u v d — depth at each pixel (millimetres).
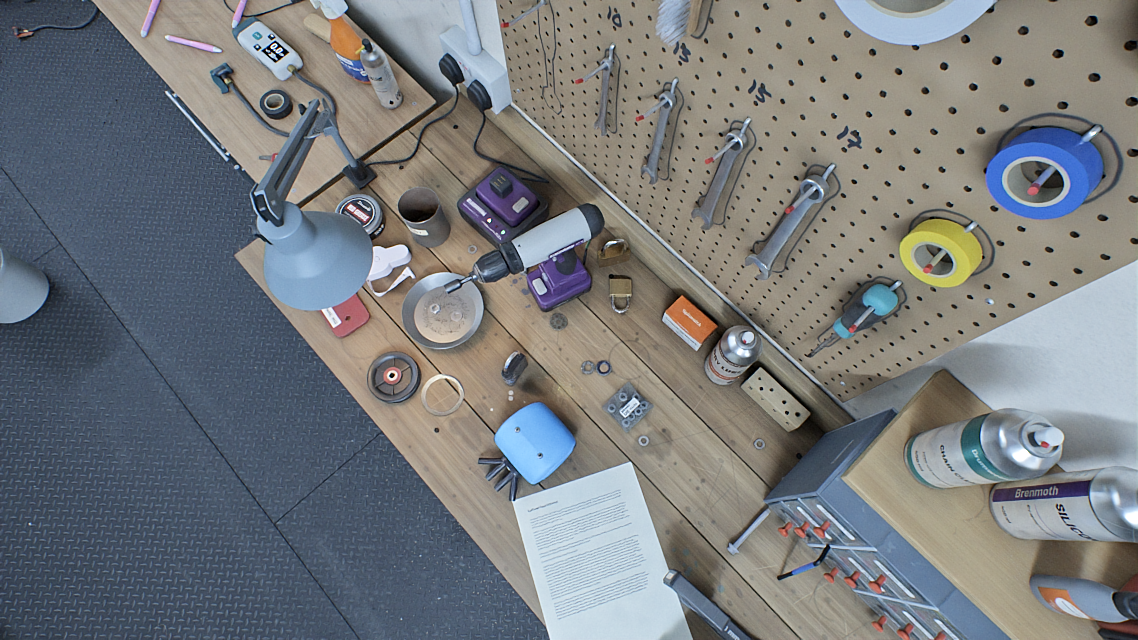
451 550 1826
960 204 516
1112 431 597
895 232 594
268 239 660
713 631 943
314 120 944
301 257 693
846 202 617
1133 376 537
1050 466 529
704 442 1035
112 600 1785
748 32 563
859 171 576
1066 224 458
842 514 769
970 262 523
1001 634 726
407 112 1309
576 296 1108
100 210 2192
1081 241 458
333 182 1269
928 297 622
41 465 1908
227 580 1801
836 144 574
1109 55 366
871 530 763
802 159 623
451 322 1091
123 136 2291
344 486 1885
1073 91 393
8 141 2282
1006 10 391
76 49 2417
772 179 682
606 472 1018
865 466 684
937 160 503
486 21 1016
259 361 2013
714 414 1050
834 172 601
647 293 1122
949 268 554
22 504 1871
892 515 667
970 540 659
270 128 1286
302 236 672
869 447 698
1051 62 391
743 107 637
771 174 677
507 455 971
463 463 1024
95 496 1878
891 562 751
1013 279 527
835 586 963
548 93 961
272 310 2071
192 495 1878
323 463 1908
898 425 699
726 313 1035
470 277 911
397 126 1298
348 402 1969
